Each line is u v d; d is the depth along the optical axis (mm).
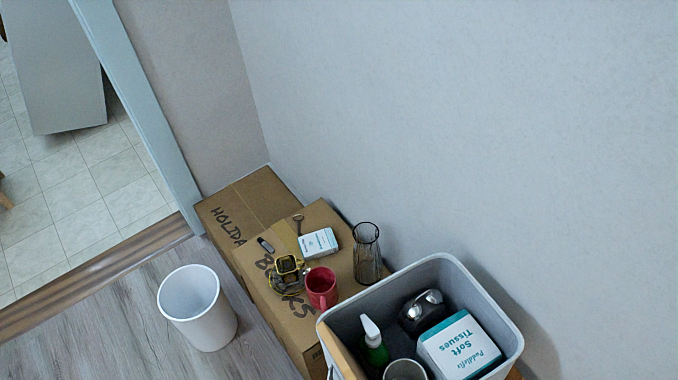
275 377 1583
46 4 1962
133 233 2006
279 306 1307
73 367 1652
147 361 1649
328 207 1508
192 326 1479
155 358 1654
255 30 1361
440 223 1019
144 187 2167
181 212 2004
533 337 931
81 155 2335
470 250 969
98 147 2362
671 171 510
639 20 458
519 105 655
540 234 756
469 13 645
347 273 1355
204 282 1643
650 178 537
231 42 1527
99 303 1807
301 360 1297
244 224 1741
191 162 1734
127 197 2137
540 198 714
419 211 1073
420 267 935
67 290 1848
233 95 1661
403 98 893
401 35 799
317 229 1458
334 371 882
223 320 1568
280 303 1312
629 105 514
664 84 469
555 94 593
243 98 1695
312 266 1378
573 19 519
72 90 2256
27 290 1866
